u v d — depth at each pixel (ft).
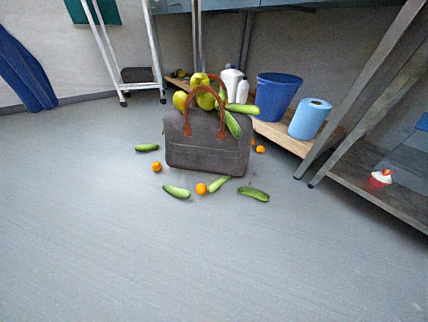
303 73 3.610
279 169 3.030
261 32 4.031
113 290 1.600
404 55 2.253
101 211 2.267
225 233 2.068
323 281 1.700
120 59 5.310
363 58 2.743
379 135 2.968
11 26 3.724
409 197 1.967
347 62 2.931
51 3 3.865
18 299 1.532
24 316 1.445
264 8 2.914
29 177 2.724
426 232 1.697
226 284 1.660
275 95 2.890
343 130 3.225
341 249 1.952
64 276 1.679
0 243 1.911
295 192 2.614
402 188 2.078
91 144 3.503
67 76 4.788
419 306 1.563
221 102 1.916
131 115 4.656
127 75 4.596
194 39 3.640
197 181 2.747
